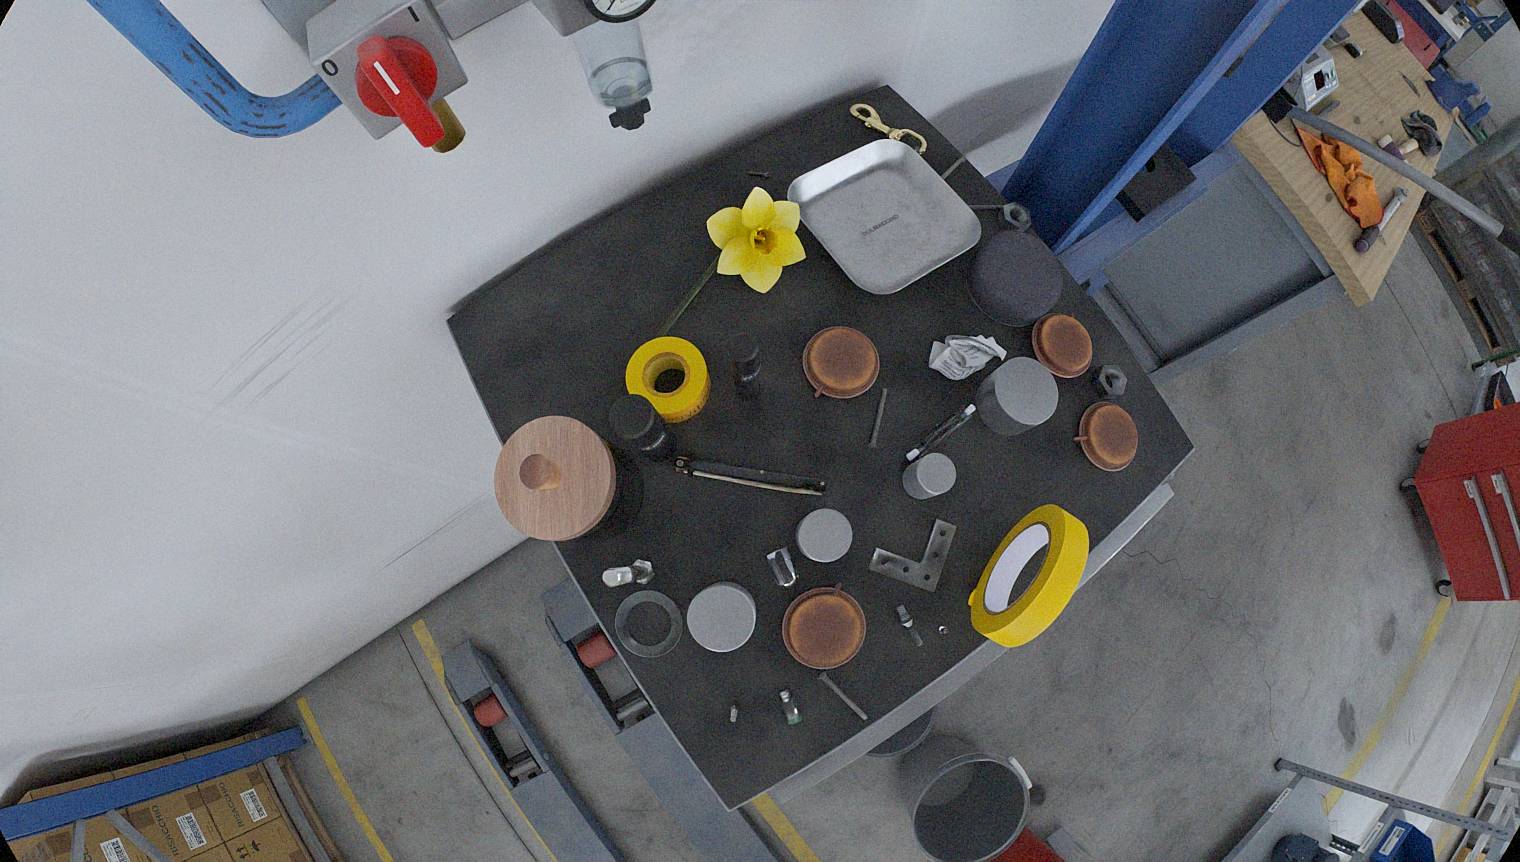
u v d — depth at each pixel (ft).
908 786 3.667
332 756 4.077
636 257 1.624
